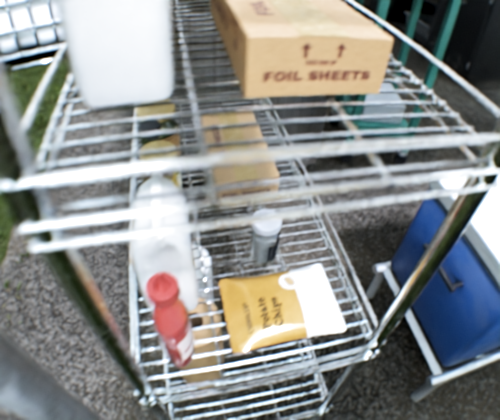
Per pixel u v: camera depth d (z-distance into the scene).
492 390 1.063
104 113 2.074
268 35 0.289
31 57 2.689
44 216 0.214
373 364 1.132
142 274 0.506
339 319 0.589
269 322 0.560
